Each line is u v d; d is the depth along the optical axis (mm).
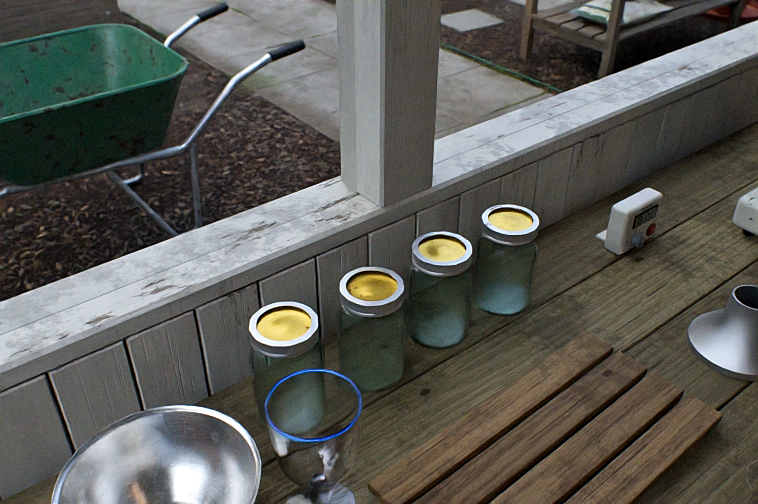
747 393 876
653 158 1344
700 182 1288
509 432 800
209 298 830
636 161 1304
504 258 1099
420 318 986
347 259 945
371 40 832
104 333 763
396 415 846
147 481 744
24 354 723
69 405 776
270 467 785
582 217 1193
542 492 737
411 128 909
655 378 868
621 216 1069
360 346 941
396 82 859
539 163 1121
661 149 1342
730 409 856
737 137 1432
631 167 1303
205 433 745
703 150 1386
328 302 960
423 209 1002
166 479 750
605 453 777
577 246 1126
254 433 823
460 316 990
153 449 748
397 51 838
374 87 859
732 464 791
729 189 1268
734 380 894
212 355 873
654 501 753
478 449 786
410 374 900
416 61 863
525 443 788
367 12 819
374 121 884
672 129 1334
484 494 735
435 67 887
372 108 878
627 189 1267
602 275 1066
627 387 865
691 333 944
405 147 918
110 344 779
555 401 837
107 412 813
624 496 734
